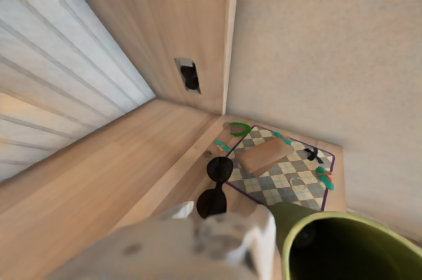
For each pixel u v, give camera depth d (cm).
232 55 19.3
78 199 20.5
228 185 21.5
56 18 18.5
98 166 24.6
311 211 11.6
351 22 11.3
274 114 27.3
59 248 16.4
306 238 16.1
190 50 19.4
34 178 23.1
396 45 11.4
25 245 16.7
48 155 26.4
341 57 13.8
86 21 21.0
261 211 8.3
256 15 13.8
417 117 15.8
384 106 16.3
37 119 22.3
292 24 13.2
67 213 19.1
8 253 16.1
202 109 36.0
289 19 12.9
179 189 21.2
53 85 21.8
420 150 19.7
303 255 14.4
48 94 21.8
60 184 22.2
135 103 37.3
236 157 22.9
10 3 15.3
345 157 30.0
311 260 13.7
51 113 23.4
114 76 28.8
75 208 19.6
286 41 14.7
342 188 20.8
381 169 28.1
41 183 22.4
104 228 17.8
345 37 12.3
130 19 19.1
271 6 12.7
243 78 22.3
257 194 20.1
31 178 23.1
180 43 19.1
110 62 26.7
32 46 18.1
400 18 10.1
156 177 22.8
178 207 9.1
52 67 20.6
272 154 23.0
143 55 25.6
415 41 10.8
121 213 19.0
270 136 28.6
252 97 25.6
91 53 23.6
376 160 26.2
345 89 16.6
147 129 31.5
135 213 18.9
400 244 8.8
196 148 27.1
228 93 27.7
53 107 23.2
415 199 33.1
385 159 24.8
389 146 21.6
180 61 22.5
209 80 23.7
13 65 17.7
